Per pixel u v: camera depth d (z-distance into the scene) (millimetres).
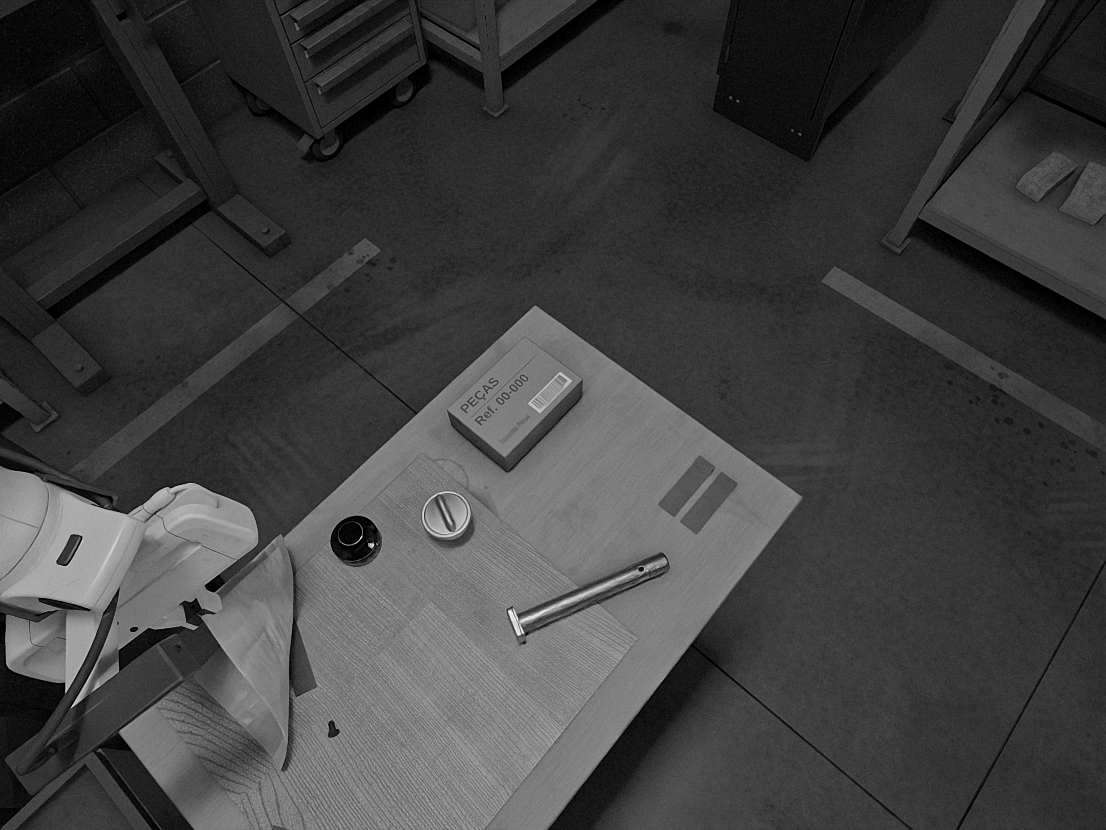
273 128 2364
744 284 2037
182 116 1892
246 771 693
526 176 2244
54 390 1920
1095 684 1536
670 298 2020
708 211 2164
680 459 835
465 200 2203
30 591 481
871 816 1432
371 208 2195
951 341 1937
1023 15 1474
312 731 708
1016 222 1877
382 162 2283
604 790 1462
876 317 1977
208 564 593
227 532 581
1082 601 1621
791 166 2242
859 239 2104
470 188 2225
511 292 2040
